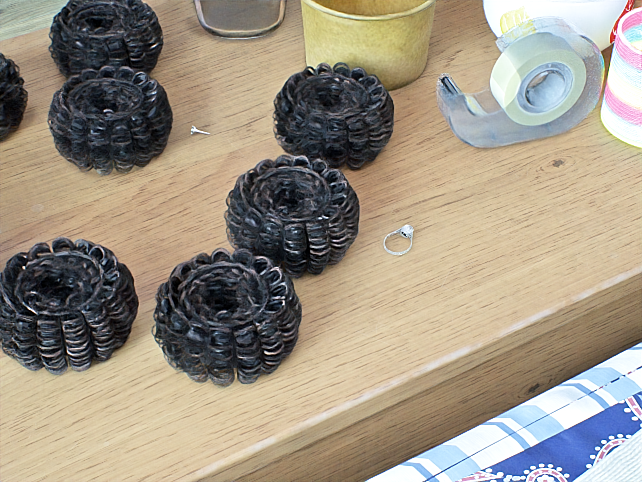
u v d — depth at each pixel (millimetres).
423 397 730
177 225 803
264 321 673
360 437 720
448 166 851
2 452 660
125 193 829
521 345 755
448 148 867
